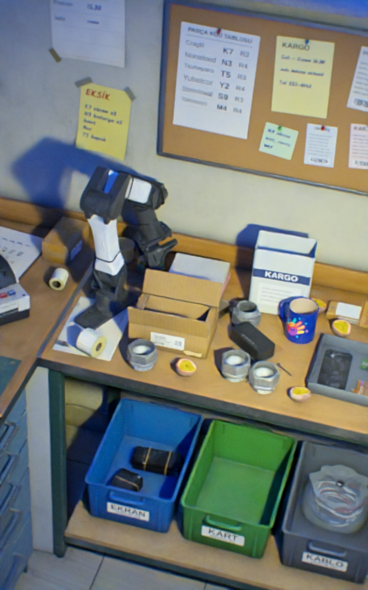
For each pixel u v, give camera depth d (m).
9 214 3.187
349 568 3.039
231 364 2.712
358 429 2.569
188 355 2.743
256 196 2.951
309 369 2.736
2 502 2.736
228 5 2.641
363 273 2.978
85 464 3.558
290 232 2.992
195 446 3.380
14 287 2.803
